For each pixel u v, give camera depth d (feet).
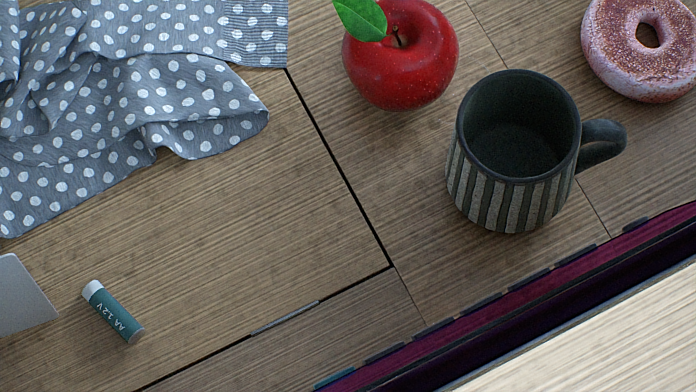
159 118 2.930
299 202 2.925
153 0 3.102
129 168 2.940
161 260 2.886
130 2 3.091
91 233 2.913
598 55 2.938
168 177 2.955
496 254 2.869
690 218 1.836
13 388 2.792
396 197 2.923
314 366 2.793
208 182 2.948
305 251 2.884
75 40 3.004
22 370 2.806
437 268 2.862
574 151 2.637
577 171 2.820
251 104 2.956
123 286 2.867
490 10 3.082
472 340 1.746
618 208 2.899
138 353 2.813
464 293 2.841
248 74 3.040
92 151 2.966
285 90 3.023
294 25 3.082
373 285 2.853
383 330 2.817
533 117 2.872
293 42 3.066
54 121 2.963
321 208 2.919
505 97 2.805
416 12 2.836
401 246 2.882
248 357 2.804
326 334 2.817
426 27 2.820
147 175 2.958
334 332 2.818
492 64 3.032
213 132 2.978
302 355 2.802
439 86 2.846
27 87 2.955
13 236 2.904
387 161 2.954
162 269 2.879
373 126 2.985
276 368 2.794
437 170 2.943
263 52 3.050
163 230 2.911
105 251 2.897
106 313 2.801
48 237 2.913
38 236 2.914
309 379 2.783
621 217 2.891
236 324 2.830
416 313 2.828
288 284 2.859
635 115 2.977
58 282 2.875
